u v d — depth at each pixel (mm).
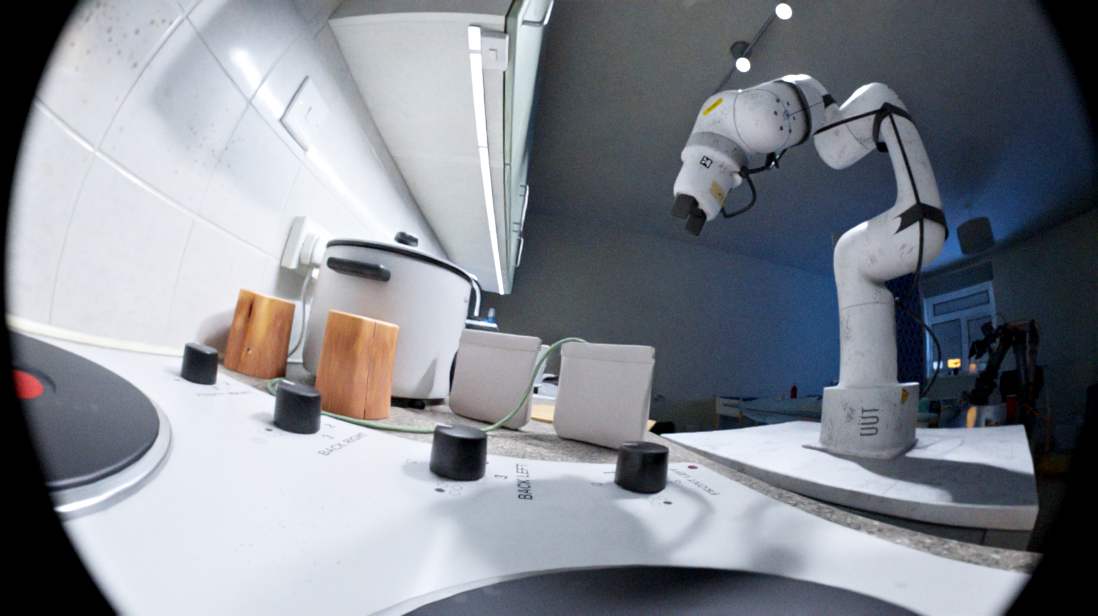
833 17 756
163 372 119
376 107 546
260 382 243
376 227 724
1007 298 1358
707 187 311
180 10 89
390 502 114
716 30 1047
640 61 1315
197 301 221
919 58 668
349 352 253
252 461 94
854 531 82
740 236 2956
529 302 2919
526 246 3039
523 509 138
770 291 3346
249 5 172
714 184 313
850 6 667
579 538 114
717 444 354
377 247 364
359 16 332
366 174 618
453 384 387
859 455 219
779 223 2548
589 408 331
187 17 102
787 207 2271
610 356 343
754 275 3357
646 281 3132
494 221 1067
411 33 379
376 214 710
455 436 168
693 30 1080
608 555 100
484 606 56
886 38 697
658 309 3082
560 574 76
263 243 339
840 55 910
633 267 3147
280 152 335
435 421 321
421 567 74
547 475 196
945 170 1160
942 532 64
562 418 344
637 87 1483
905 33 613
